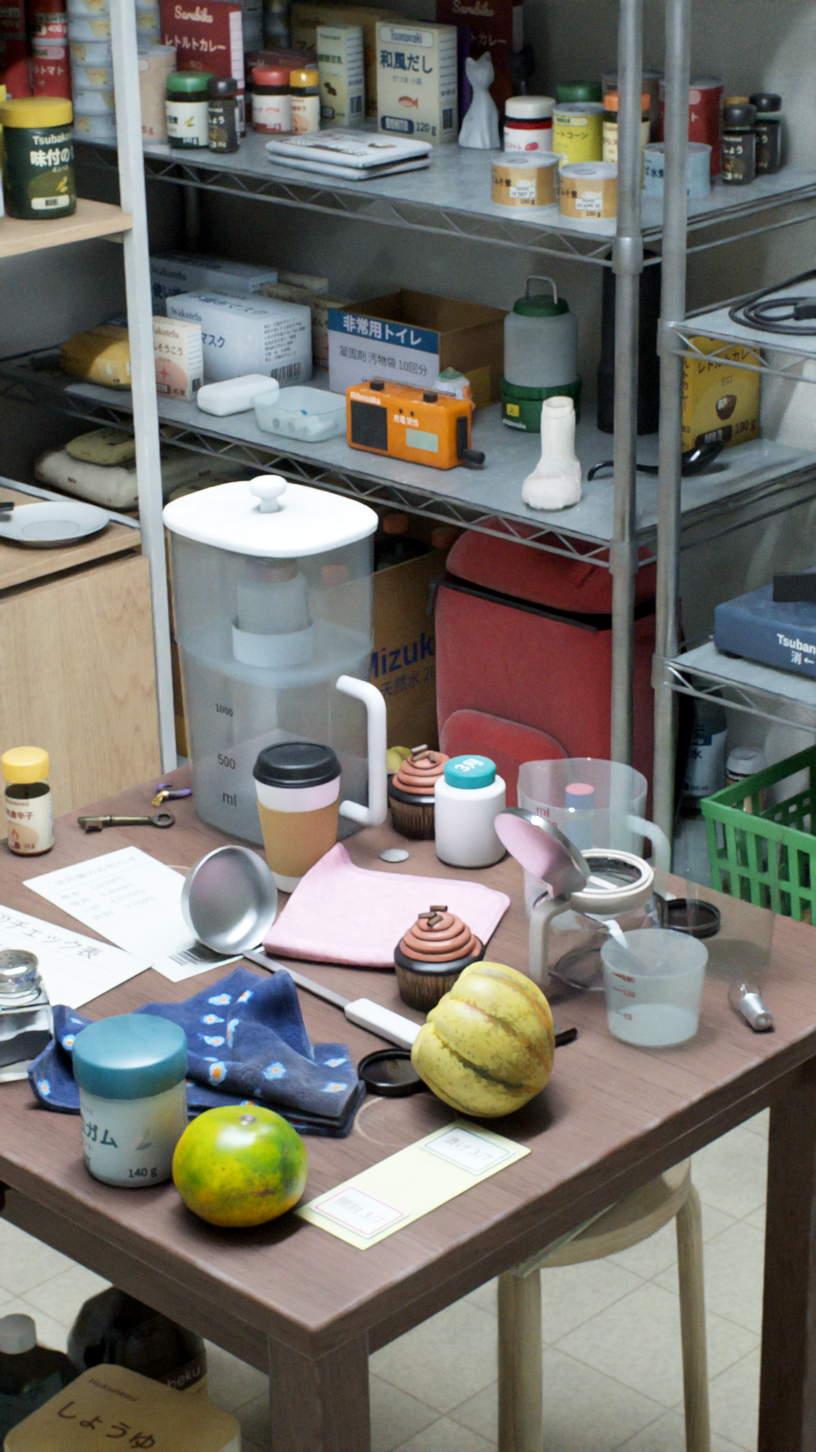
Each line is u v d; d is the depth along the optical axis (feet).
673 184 9.395
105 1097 5.515
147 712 11.876
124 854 7.066
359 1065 5.987
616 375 9.824
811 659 9.747
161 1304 5.742
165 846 7.115
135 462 12.524
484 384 11.664
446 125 11.261
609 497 11.972
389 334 11.583
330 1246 5.399
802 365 11.035
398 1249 5.385
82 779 11.701
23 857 7.070
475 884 6.838
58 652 11.419
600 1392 8.726
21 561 11.247
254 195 10.856
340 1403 5.426
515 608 11.692
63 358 12.176
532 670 10.980
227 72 11.348
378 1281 5.286
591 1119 5.822
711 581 11.703
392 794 7.113
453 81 11.225
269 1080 5.789
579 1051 6.090
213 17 11.310
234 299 12.181
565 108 10.517
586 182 9.797
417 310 12.054
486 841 6.928
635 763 11.046
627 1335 9.005
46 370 12.373
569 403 10.542
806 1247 6.626
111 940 6.623
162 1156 5.591
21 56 11.790
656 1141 5.822
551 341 11.202
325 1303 5.222
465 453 10.858
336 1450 5.456
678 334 9.559
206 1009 6.270
